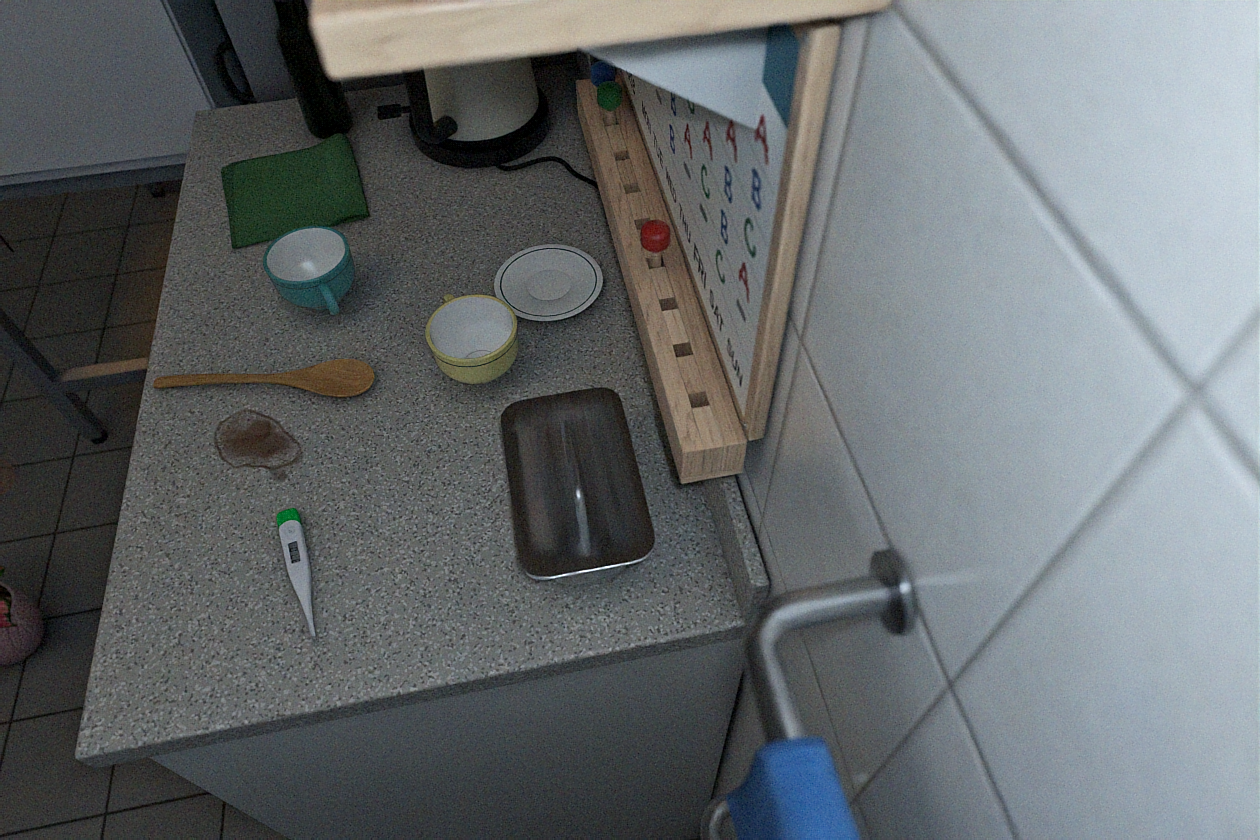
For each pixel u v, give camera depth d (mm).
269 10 1084
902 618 380
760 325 501
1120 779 251
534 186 1035
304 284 854
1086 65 215
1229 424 189
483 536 745
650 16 288
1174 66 187
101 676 676
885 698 438
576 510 669
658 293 669
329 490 777
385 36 276
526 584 717
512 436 728
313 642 683
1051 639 275
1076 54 218
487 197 1024
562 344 879
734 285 544
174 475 791
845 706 509
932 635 367
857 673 476
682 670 754
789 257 448
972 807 356
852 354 403
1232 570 195
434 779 865
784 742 343
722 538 722
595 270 927
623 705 798
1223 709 205
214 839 1427
